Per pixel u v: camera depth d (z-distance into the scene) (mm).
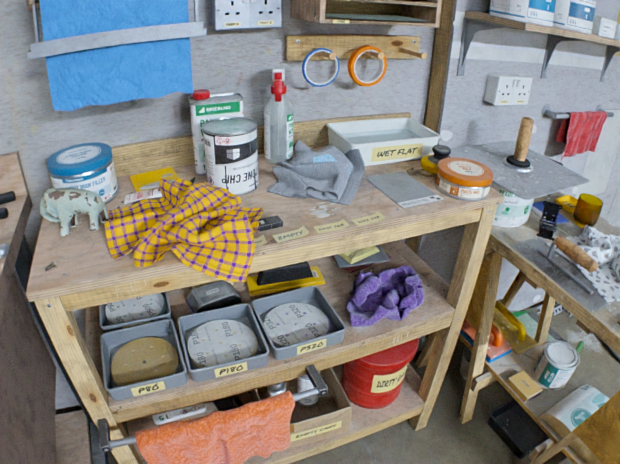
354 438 1222
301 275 1131
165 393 816
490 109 1195
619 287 882
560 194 1309
